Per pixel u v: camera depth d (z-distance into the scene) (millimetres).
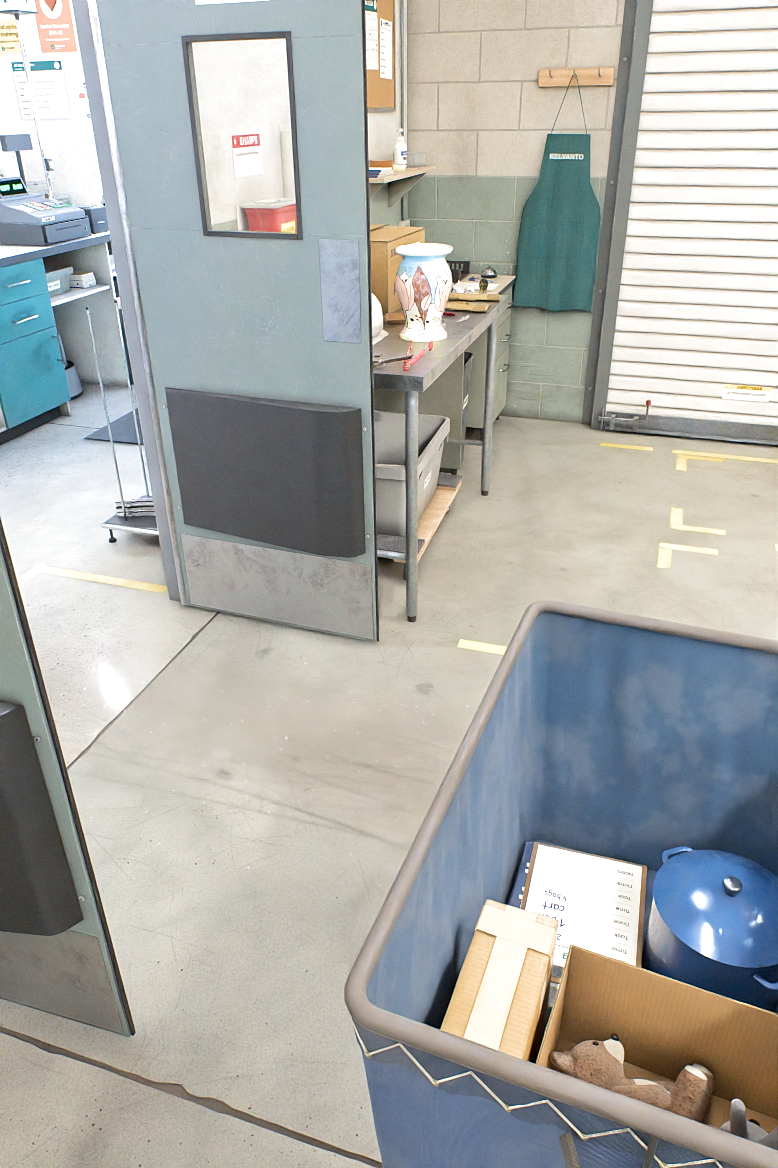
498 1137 913
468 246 4406
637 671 1605
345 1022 1641
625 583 3113
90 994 1561
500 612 2948
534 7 3826
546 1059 1301
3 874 1352
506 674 1411
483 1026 1160
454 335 2858
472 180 4250
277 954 1774
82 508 3758
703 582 3112
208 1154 1437
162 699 2541
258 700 2531
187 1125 1479
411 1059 901
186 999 1687
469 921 1445
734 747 1598
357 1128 1471
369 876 1949
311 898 1898
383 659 2708
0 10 4837
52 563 3308
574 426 4616
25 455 4340
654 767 1678
